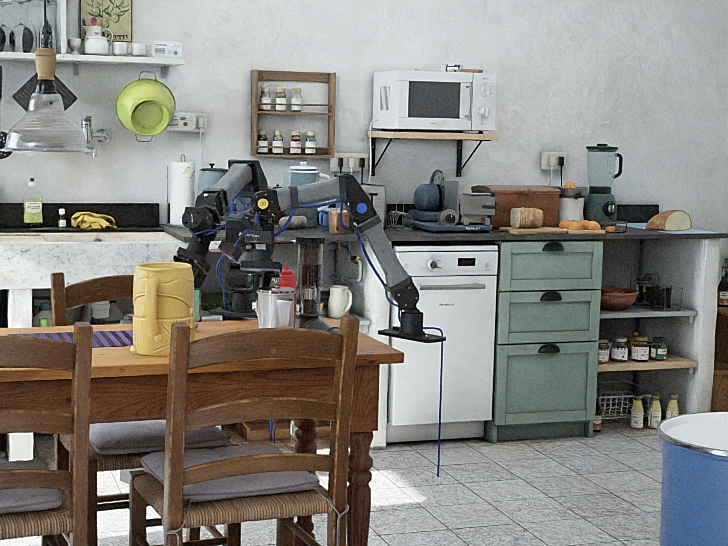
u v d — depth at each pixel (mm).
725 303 6087
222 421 2795
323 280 5646
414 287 3289
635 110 6036
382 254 3268
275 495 2961
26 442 4753
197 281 3399
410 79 5285
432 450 5230
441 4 5664
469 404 5294
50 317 5001
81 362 2690
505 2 5761
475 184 5821
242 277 3589
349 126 5597
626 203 6082
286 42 5462
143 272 2982
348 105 5584
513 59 5808
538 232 5322
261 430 5317
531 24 5815
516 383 5351
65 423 2723
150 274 2972
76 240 5127
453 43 5705
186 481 2806
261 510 2887
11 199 5182
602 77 5959
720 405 5850
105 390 2900
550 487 4728
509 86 5817
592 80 5944
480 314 5260
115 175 5303
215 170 5143
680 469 2624
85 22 5148
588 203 5813
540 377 5384
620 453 5254
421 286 5099
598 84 5957
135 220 5329
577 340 5410
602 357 5543
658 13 6011
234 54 5397
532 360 5362
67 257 4709
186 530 3807
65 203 5230
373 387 3123
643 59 6016
